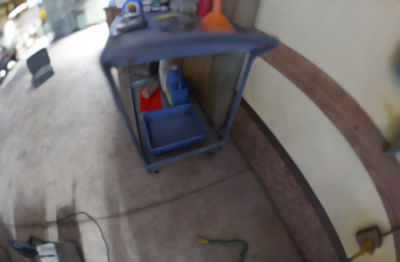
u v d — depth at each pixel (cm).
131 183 93.8
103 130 118.9
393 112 19.7
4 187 54.8
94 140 111.3
